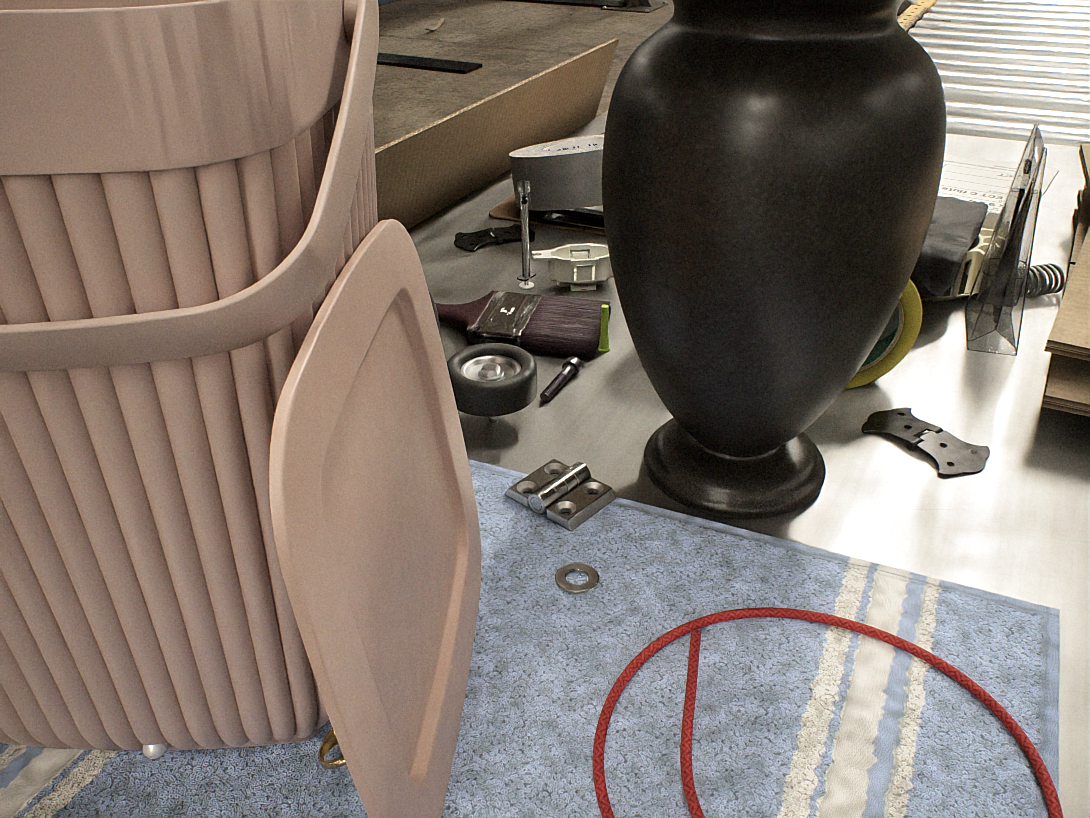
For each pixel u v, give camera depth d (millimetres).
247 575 344
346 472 328
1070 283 673
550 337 717
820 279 444
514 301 767
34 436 304
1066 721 432
